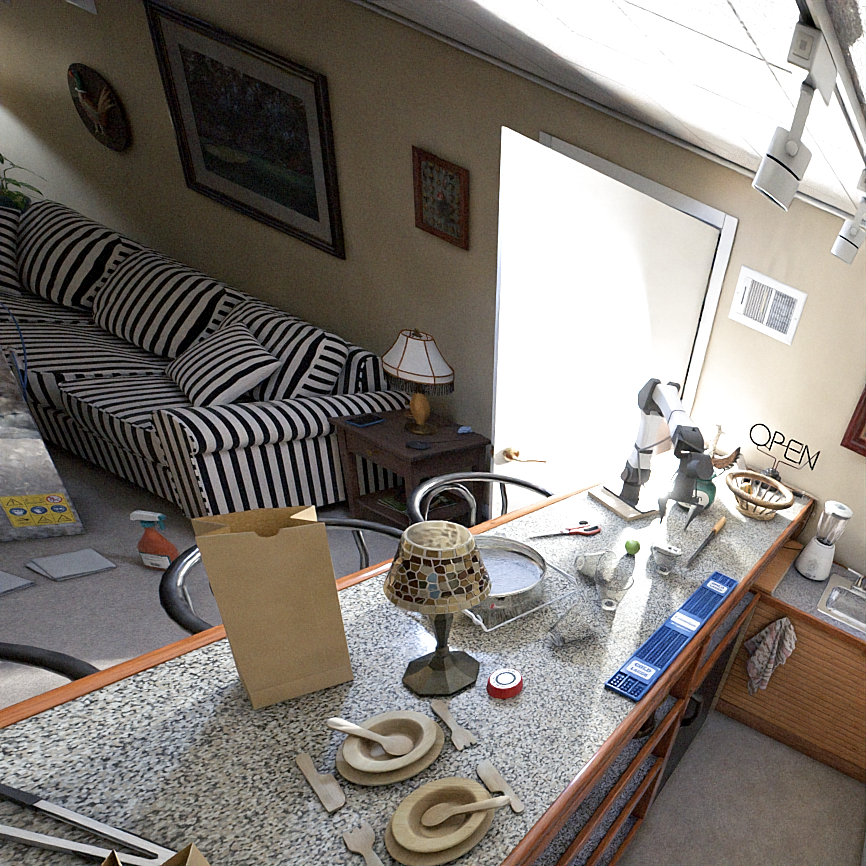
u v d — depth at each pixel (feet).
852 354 6.860
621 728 3.160
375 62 6.742
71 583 5.905
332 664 2.659
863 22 1.920
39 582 5.782
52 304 7.956
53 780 2.005
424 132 6.982
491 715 2.922
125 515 6.920
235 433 6.551
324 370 7.820
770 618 6.893
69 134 8.429
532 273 5.410
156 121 7.925
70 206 9.090
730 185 6.336
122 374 7.191
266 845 2.081
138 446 6.564
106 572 6.167
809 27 1.971
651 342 6.857
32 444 5.771
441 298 8.042
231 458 6.726
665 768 5.872
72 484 7.014
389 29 6.524
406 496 7.808
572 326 6.019
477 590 2.638
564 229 5.372
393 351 7.255
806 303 6.721
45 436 7.123
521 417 6.244
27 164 8.918
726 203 6.436
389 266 8.023
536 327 5.753
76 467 7.272
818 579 7.506
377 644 3.026
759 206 6.359
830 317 6.723
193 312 7.715
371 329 8.635
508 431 6.236
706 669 5.139
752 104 3.547
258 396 7.591
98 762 2.101
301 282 8.570
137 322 7.584
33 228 7.792
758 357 7.196
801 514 7.179
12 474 5.783
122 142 8.162
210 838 2.035
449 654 2.953
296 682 2.569
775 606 6.737
